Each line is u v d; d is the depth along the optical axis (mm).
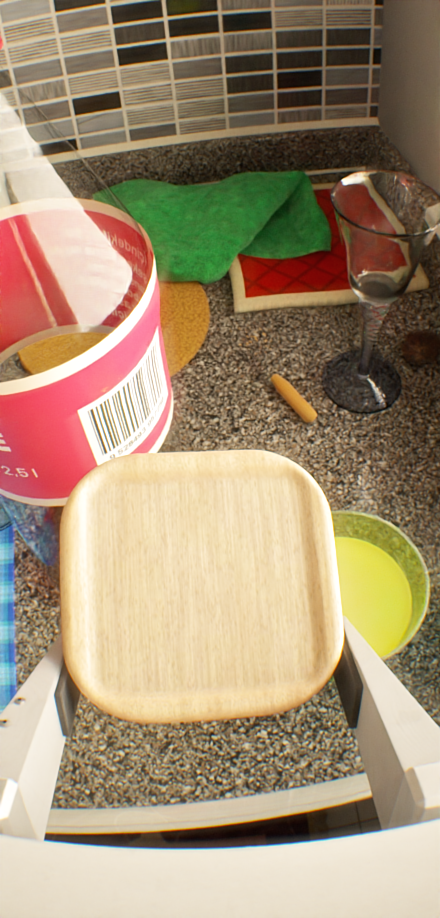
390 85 622
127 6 561
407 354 491
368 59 630
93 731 314
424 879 60
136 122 660
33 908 58
